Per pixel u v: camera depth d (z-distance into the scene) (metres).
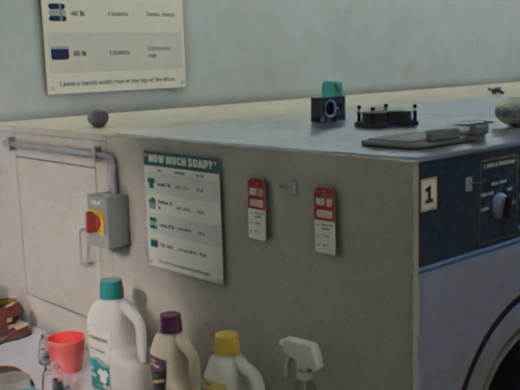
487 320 1.745
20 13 2.876
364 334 1.630
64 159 2.422
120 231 2.187
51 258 2.565
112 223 2.168
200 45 3.417
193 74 3.408
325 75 3.936
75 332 2.341
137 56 3.195
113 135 2.209
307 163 1.684
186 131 2.206
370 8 4.103
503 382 2.373
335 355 1.698
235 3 3.519
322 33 3.893
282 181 1.746
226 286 1.935
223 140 1.934
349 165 1.600
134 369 2.037
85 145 2.323
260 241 1.824
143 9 3.191
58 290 2.559
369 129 2.105
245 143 1.856
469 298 1.689
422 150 1.619
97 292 2.383
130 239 2.215
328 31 3.919
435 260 1.595
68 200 2.437
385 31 4.198
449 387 1.674
